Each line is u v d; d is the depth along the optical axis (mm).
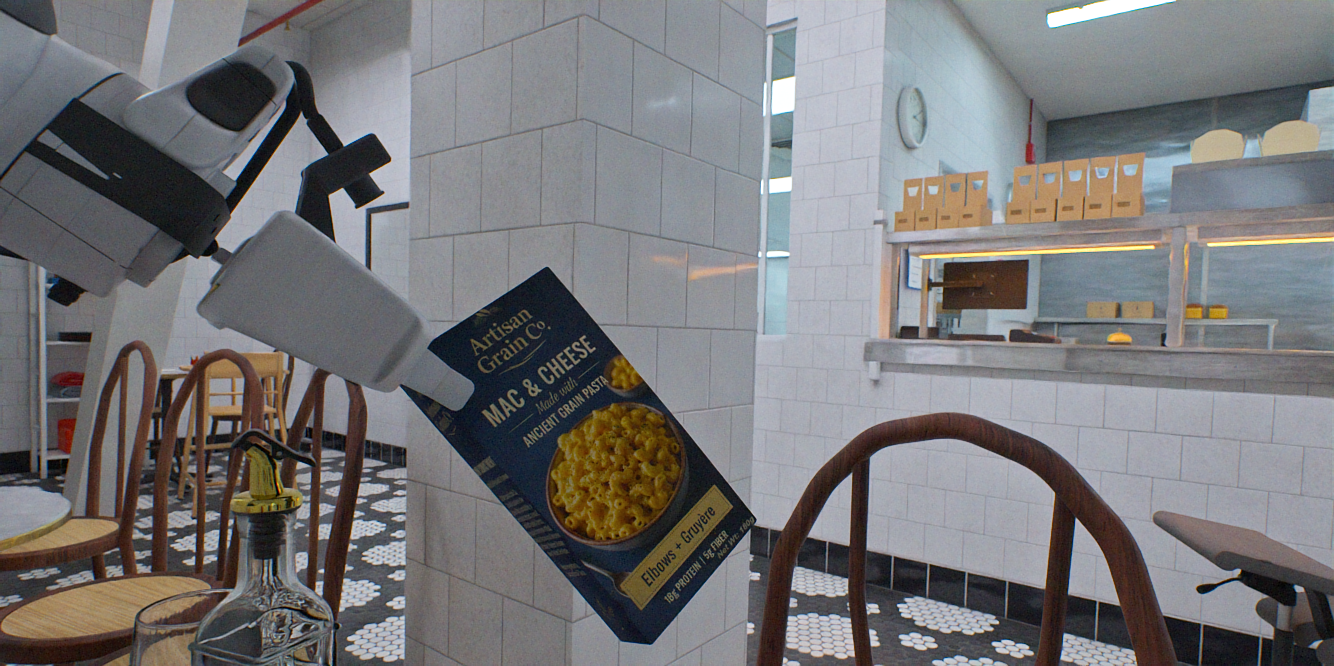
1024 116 5340
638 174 1144
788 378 3243
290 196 5928
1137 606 522
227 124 298
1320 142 4118
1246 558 1596
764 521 3334
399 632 2414
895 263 2947
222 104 298
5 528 1048
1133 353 2404
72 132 263
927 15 3607
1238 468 2255
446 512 1269
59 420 4753
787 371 3246
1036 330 6039
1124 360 2420
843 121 3058
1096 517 552
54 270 287
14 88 221
